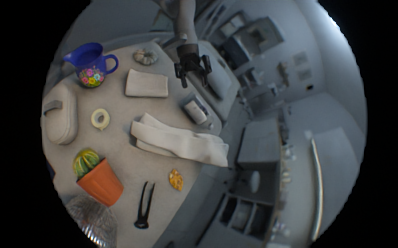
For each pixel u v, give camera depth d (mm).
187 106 324
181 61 260
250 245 283
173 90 354
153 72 304
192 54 228
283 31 911
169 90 341
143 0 290
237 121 2010
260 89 2217
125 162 181
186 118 366
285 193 586
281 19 729
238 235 467
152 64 306
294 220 338
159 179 232
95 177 72
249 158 1333
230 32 1489
